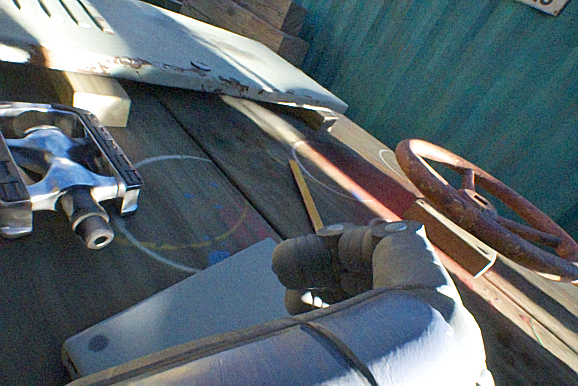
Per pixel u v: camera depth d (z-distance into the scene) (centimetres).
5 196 14.2
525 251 26.9
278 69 55.2
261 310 17.2
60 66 25.2
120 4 43.2
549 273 27.5
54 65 24.9
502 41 227.2
